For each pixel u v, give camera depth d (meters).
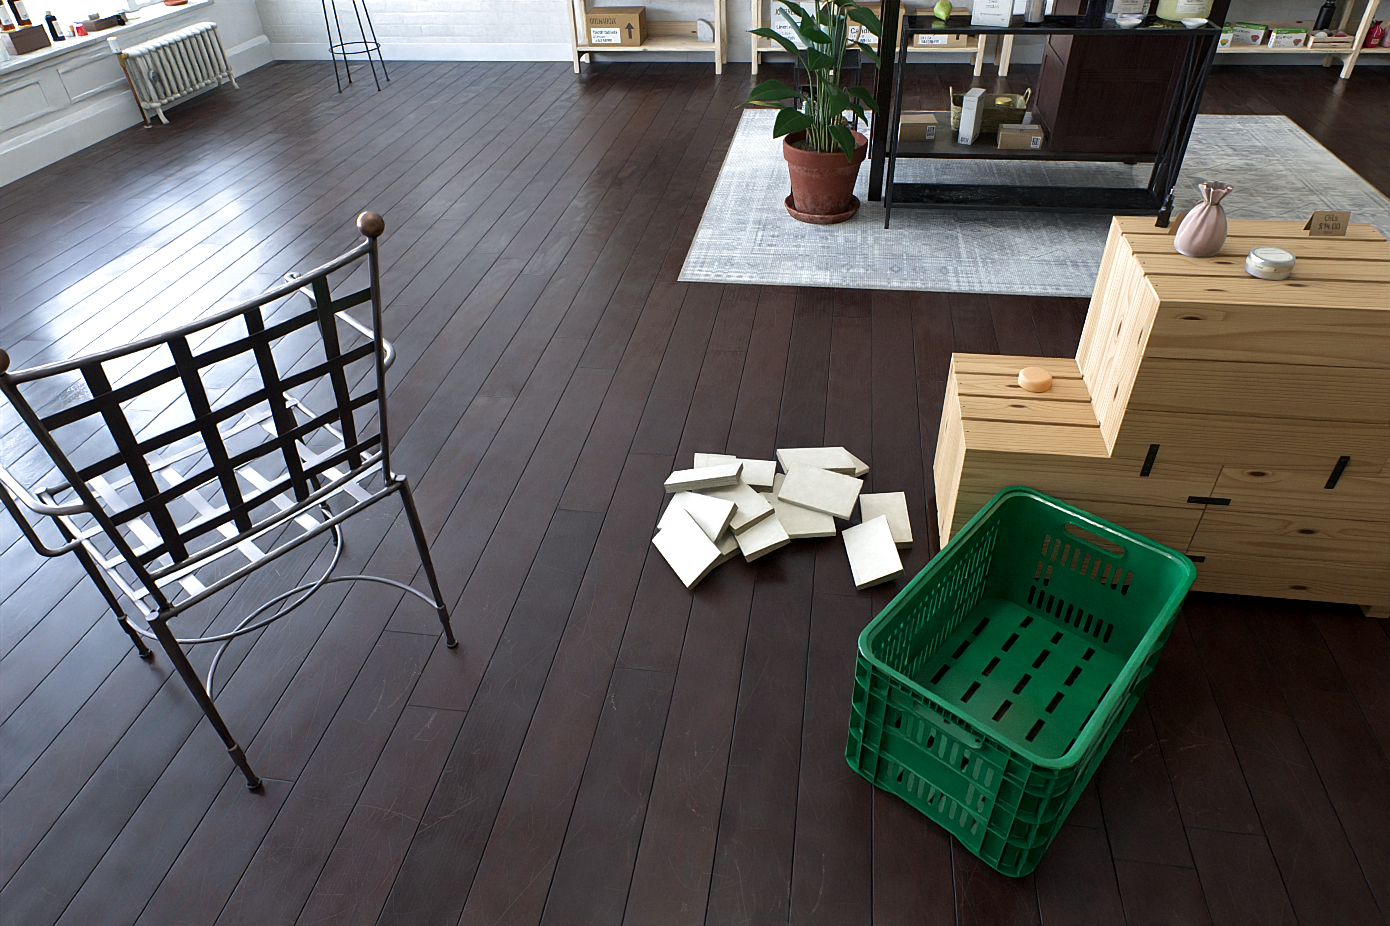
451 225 3.575
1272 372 1.482
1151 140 3.352
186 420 2.497
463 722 1.654
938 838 1.443
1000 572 1.798
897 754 1.449
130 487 2.258
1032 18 2.946
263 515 2.153
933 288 2.993
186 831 1.494
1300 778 1.508
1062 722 1.594
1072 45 3.197
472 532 2.079
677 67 5.490
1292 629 1.769
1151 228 1.663
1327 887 1.360
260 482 1.553
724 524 1.962
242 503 1.313
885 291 2.994
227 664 1.782
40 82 4.290
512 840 1.463
